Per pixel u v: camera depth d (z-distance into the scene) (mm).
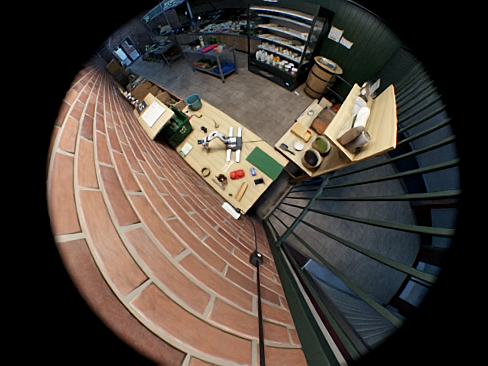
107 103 313
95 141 157
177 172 733
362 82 1253
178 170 783
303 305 239
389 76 444
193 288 164
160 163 584
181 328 67
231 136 1206
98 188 124
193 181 881
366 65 884
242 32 1730
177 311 93
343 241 334
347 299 633
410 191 1684
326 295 494
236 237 584
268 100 2134
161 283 123
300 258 1306
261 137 2034
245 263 407
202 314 118
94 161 136
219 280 236
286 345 97
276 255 658
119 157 259
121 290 52
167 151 934
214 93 2167
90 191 96
